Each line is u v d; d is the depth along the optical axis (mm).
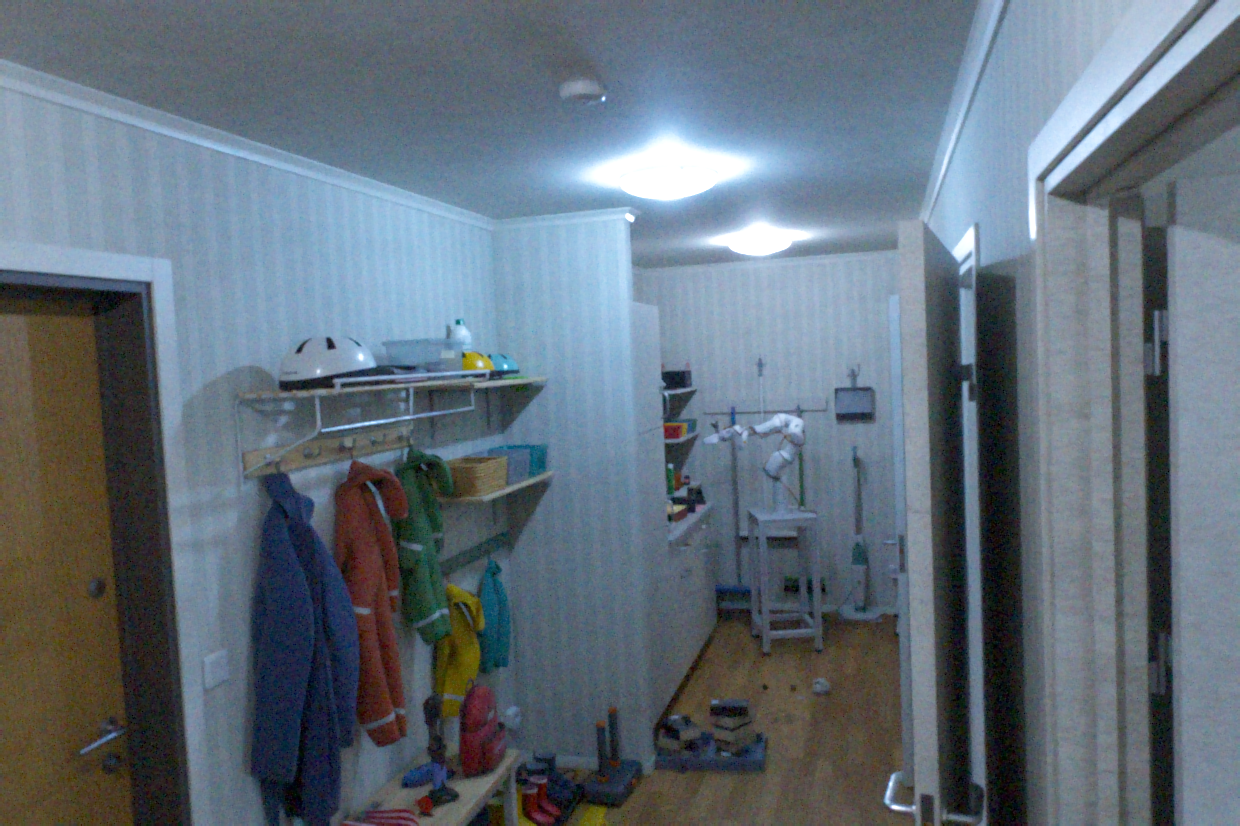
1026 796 1660
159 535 2114
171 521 2133
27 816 1913
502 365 3541
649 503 4212
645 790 3778
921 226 1445
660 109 2284
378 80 1951
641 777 3896
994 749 2174
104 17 1546
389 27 1652
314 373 2348
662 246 5122
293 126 2282
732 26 1728
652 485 4276
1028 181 1429
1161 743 1415
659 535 4378
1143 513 1266
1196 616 1206
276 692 2324
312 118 2218
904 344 1469
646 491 4166
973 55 1923
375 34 1683
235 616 2346
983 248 2082
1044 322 1310
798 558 5736
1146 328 1274
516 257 3939
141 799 2174
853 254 5975
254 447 2436
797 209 4008
